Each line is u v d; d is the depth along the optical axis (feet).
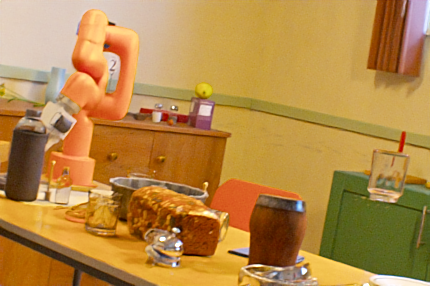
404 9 16.893
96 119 15.776
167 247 8.319
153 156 16.594
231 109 19.645
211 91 17.408
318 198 18.638
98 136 15.893
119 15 17.789
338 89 18.520
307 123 18.945
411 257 15.443
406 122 17.481
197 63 18.984
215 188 17.490
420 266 15.290
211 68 19.201
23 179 10.070
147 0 18.098
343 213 16.369
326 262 9.718
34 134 10.050
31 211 9.724
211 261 8.879
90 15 11.136
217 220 9.011
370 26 18.143
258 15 19.708
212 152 17.332
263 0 19.729
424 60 17.328
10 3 16.477
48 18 16.946
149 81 18.385
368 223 16.027
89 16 11.133
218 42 19.211
